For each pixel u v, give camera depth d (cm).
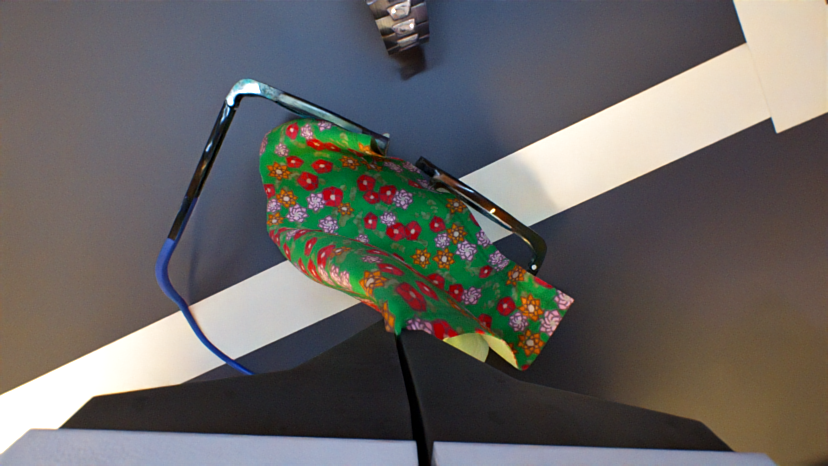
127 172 21.2
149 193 21.3
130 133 20.9
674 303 20.9
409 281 11.0
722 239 20.4
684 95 19.5
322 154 19.0
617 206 20.3
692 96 19.4
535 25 19.3
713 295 20.8
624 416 5.2
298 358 22.3
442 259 20.7
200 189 17.7
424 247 20.7
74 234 21.8
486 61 19.6
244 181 21.0
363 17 19.6
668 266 20.7
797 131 19.5
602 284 20.9
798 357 21.0
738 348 21.1
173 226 17.7
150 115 20.7
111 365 22.8
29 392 23.3
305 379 5.7
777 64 19.1
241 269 21.7
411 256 20.5
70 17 20.2
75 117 20.9
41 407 23.4
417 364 6.8
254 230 21.4
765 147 19.6
